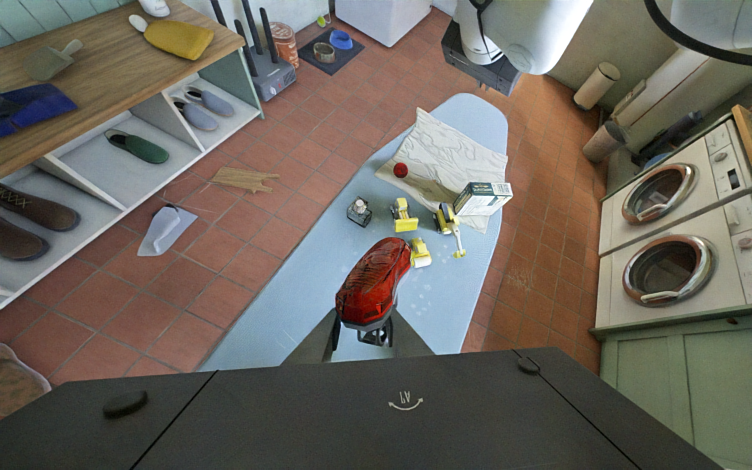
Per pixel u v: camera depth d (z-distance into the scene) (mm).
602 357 1575
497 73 389
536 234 1856
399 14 2075
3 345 912
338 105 1831
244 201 1369
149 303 1084
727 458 874
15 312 964
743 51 1802
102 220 1099
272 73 1629
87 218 1087
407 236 543
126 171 1204
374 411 54
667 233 1461
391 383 62
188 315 1105
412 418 52
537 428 52
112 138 1229
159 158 1229
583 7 249
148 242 1153
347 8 2092
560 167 2257
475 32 310
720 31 165
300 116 1699
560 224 1967
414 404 56
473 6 270
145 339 1034
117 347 1002
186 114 1345
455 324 494
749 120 1364
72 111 864
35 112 805
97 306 1035
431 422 52
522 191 1998
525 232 1834
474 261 564
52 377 923
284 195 1445
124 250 1135
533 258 1758
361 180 568
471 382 65
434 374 67
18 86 849
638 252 1561
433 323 483
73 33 981
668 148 2614
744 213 1174
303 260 464
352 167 1649
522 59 277
